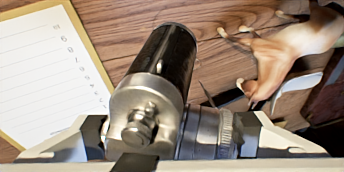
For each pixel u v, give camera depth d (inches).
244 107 23.92
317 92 25.02
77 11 12.34
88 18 12.78
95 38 13.71
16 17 11.46
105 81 15.90
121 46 14.62
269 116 26.91
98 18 12.95
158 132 3.77
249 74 20.48
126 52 15.04
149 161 2.81
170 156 3.90
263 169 2.68
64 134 4.00
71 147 4.02
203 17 15.03
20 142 17.26
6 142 17.09
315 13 13.17
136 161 2.81
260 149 4.28
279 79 12.47
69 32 12.77
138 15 13.56
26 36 12.21
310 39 12.49
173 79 3.91
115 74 15.96
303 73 23.02
